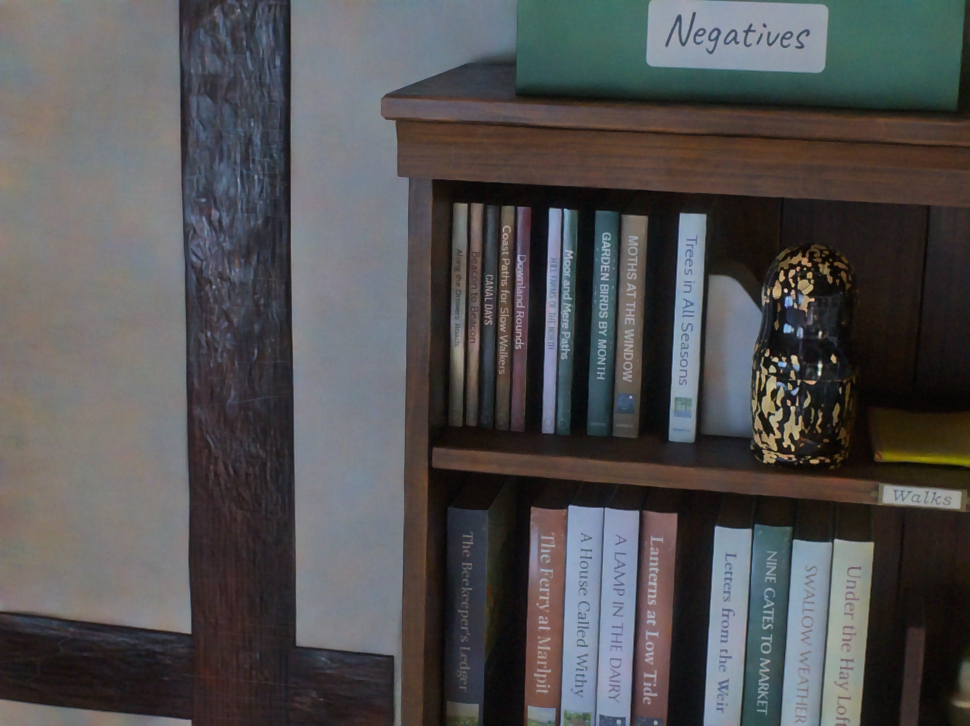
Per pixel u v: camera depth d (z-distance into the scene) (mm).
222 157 1827
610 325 1545
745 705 1604
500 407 1575
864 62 1412
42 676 1997
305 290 1847
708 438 1568
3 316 1916
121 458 1926
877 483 1463
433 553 1572
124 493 1935
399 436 1862
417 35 1768
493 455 1519
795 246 1478
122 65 1831
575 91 1452
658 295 1754
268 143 1815
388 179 1805
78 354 1909
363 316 1841
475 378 1579
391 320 1837
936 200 1397
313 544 1906
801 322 1458
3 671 2005
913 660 1585
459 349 1570
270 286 1847
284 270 1841
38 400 1930
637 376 1553
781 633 1582
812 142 1396
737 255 1731
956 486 1454
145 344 1893
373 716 1931
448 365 1580
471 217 1549
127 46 1826
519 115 1425
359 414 1865
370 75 1785
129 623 1968
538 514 1597
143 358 1896
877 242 1703
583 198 1585
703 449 1536
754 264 1730
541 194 1601
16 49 1848
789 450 1482
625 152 1432
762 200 1715
